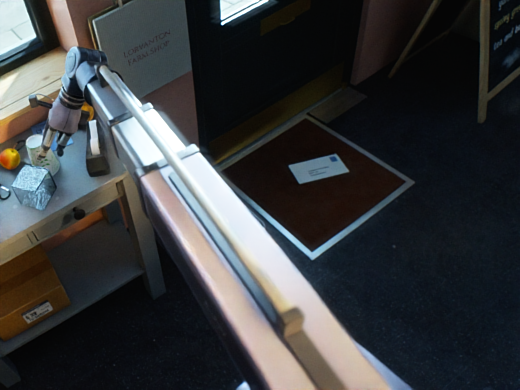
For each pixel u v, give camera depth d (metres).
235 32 1.596
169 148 0.561
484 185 1.500
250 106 1.883
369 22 1.866
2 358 1.435
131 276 1.506
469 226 1.416
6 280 1.484
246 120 1.904
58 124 0.937
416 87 1.953
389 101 1.946
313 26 1.784
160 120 0.658
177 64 1.405
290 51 1.804
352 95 2.043
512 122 1.641
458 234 1.411
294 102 1.986
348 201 1.650
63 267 1.616
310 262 1.531
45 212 1.114
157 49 1.339
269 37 1.687
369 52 1.990
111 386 1.434
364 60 2.006
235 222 0.485
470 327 1.195
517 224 1.353
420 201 1.551
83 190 1.131
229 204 0.504
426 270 1.368
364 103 1.986
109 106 0.731
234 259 0.450
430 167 1.636
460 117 1.752
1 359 1.414
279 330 0.381
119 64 1.309
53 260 1.652
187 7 1.442
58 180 1.184
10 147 1.350
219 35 1.571
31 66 1.451
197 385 1.355
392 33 1.995
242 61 1.712
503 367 1.083
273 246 0.449
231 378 1.339
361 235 1.538
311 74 1.947
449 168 1.603
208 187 0.531
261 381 0.373
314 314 0.387
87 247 1.650
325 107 2.043
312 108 2.060
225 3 3.008
